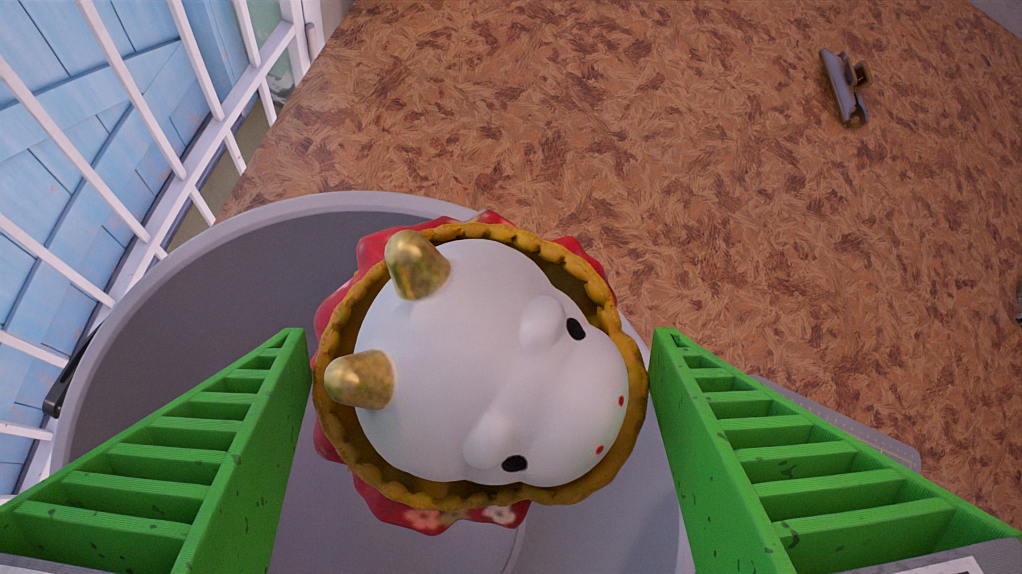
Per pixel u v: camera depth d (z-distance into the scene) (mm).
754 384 116
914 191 648
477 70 598
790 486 89
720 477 96
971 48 742
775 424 105
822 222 614
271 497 107
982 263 642
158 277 266
